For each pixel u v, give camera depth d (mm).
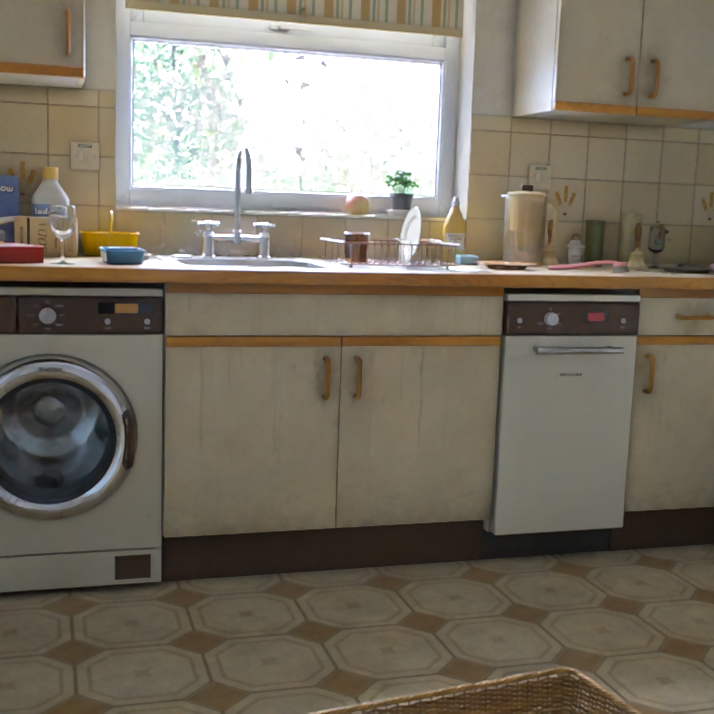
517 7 3597
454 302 3070
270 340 2926
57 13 2881
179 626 2694
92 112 3244
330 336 2978
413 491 3124
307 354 2965
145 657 2505
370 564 3185
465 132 3656
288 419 2978
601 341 3207
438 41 3692
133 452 2794
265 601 2884
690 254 3933
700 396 3364
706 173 3900
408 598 2944
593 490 3279
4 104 3168
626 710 1832
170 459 2897
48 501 2803
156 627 2683
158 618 2741
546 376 3171
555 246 3767
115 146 3282
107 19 3223
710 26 3463
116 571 2920
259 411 2950
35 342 2764
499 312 3116
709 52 3477
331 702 2312
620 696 2391
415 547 3220
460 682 2433
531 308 3118
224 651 2554
